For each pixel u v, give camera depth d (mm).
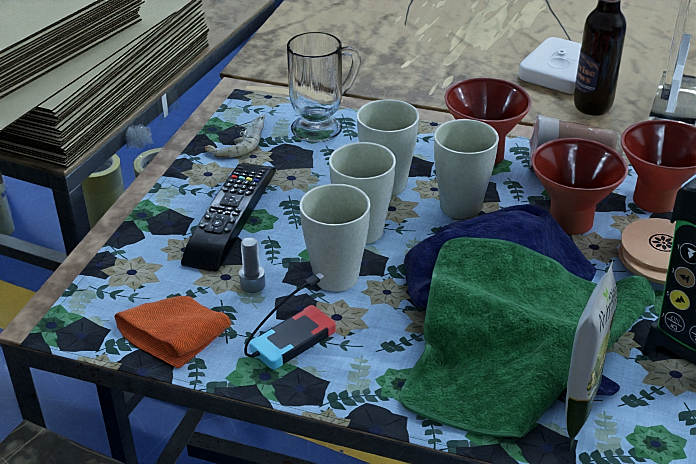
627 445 1015
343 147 1250
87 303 1190
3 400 1954
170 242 1280
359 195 1177
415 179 1386
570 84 1558
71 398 1957
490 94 1422
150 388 1114
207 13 1804
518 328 1091
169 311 1157
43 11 1461
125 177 2551
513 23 1764
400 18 1783
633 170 1400
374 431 1032
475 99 1422
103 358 1117
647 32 1733
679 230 1006
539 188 1367
